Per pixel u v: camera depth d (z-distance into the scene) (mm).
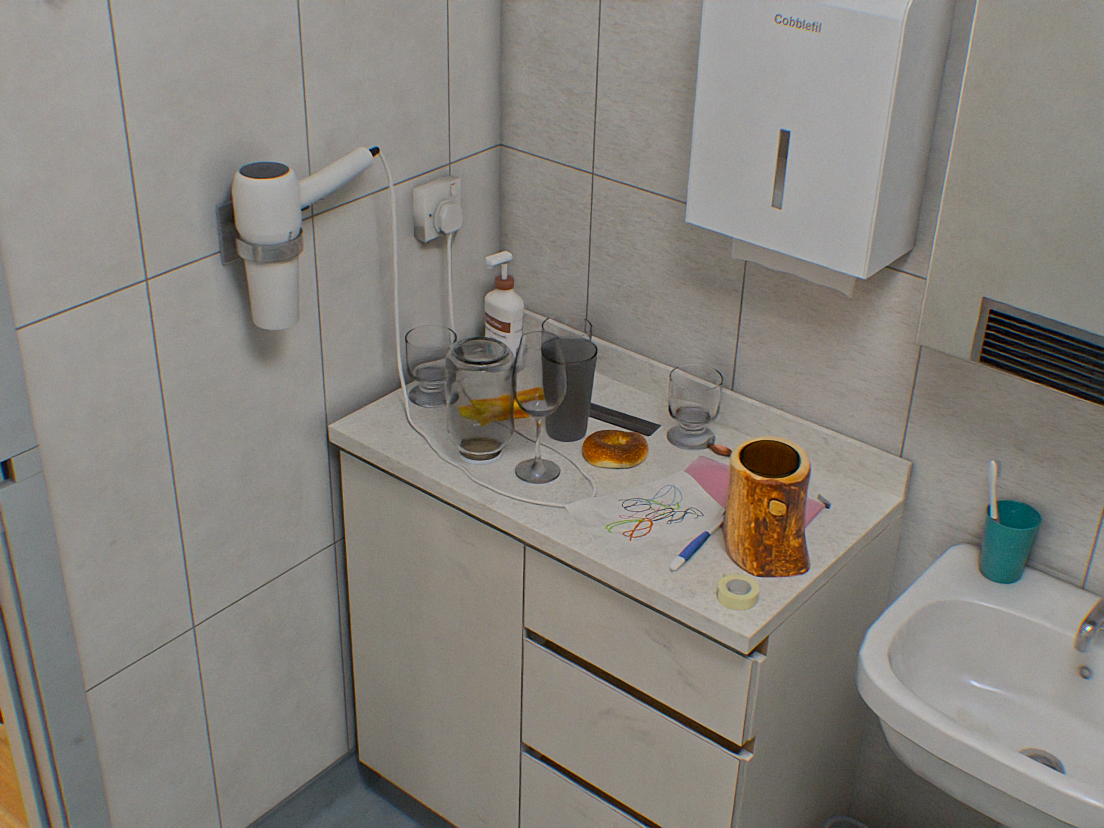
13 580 1893
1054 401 1897
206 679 2267
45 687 1988
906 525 2136
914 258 1950
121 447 1959
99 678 2081
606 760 2154
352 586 2428
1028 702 1950
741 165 1906
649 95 2134
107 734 2135
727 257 2158
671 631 1944
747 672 1878
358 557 2380
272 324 1985
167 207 1876
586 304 2390
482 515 2083
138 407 1958
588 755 2178
